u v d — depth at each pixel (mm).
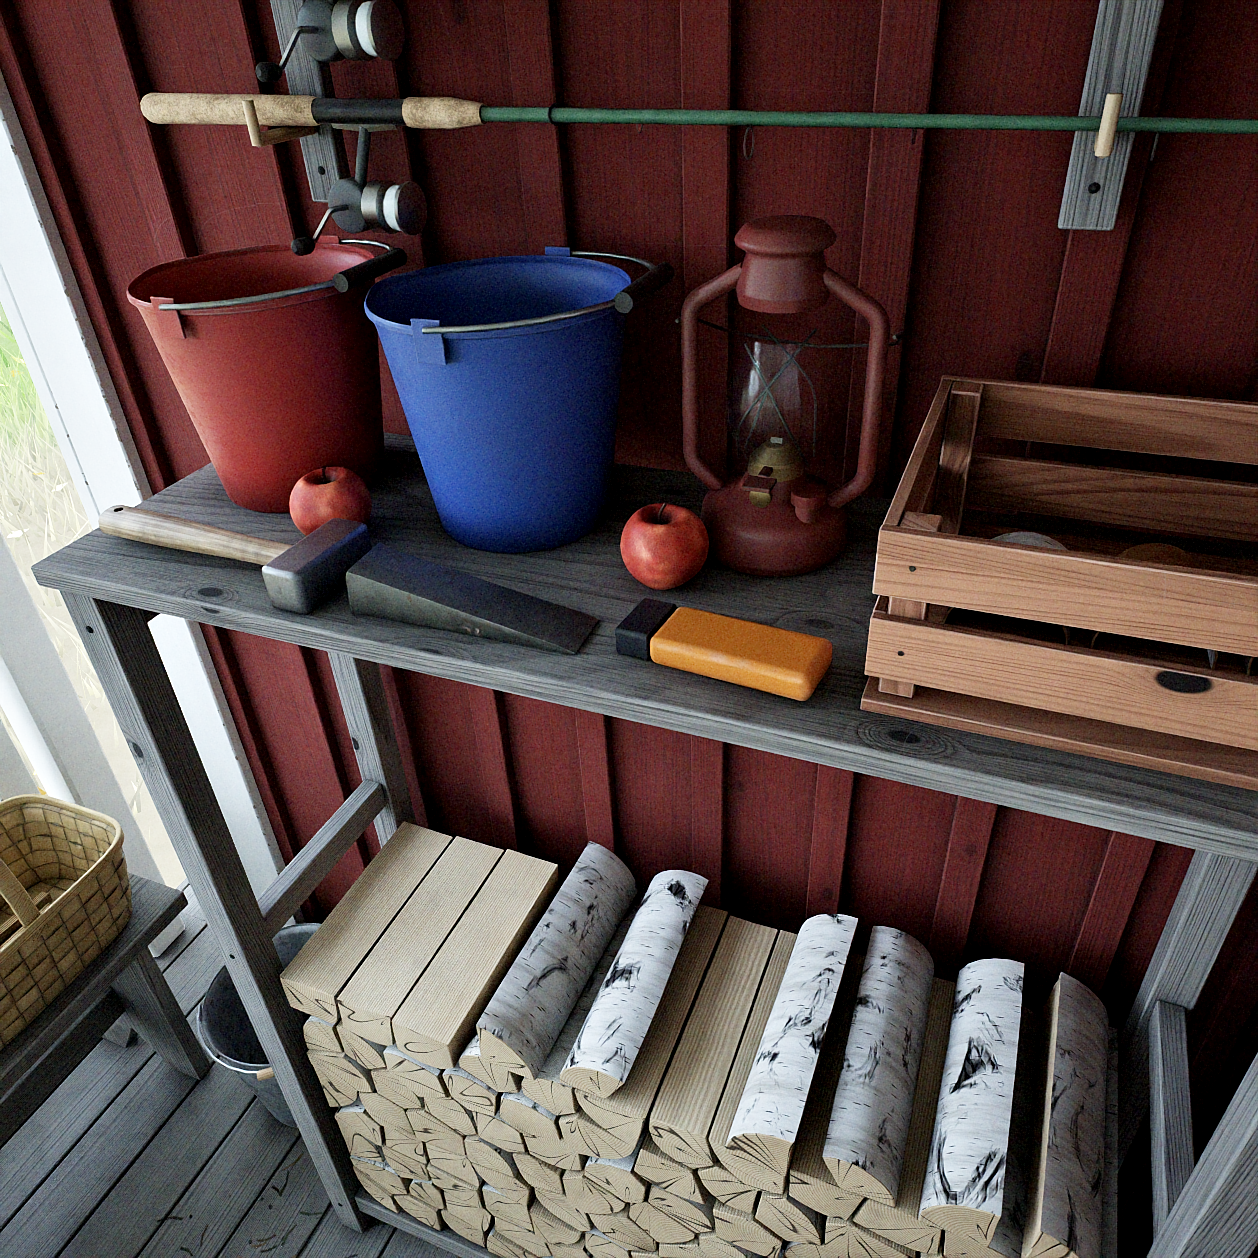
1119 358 832
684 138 854
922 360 896
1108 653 584
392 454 1068
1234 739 575
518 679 726
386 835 1496
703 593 803
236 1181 1684
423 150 972
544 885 1342
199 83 1028
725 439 998
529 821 1497
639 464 1074
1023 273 825
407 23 911
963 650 613
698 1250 1200
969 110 777
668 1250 1228
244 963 1208
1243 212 744
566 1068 1081
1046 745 627
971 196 809
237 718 1618
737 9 800
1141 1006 1108
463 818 1559
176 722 1025
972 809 1130
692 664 701
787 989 1140
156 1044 1825
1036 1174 968
